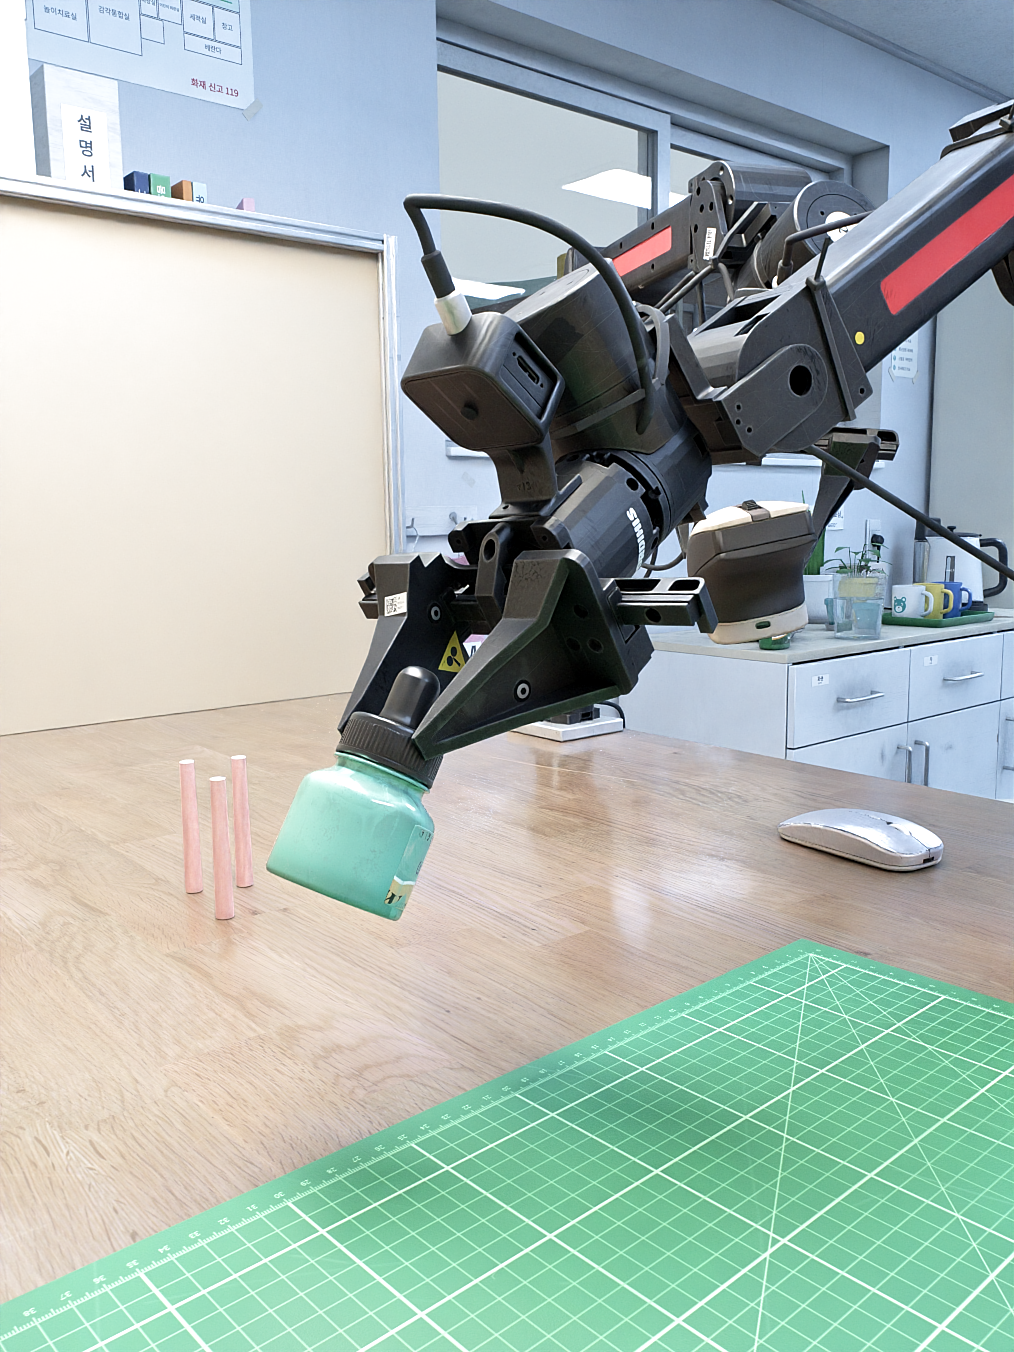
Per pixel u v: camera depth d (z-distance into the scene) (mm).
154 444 1258
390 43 2110
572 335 443
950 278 532
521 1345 298
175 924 622
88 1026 498
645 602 394
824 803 859
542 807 861
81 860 743
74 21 1747
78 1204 368
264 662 1371
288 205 2012
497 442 433
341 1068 456
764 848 746
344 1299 317
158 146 1852
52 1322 310
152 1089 441
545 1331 303
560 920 619
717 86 2713
